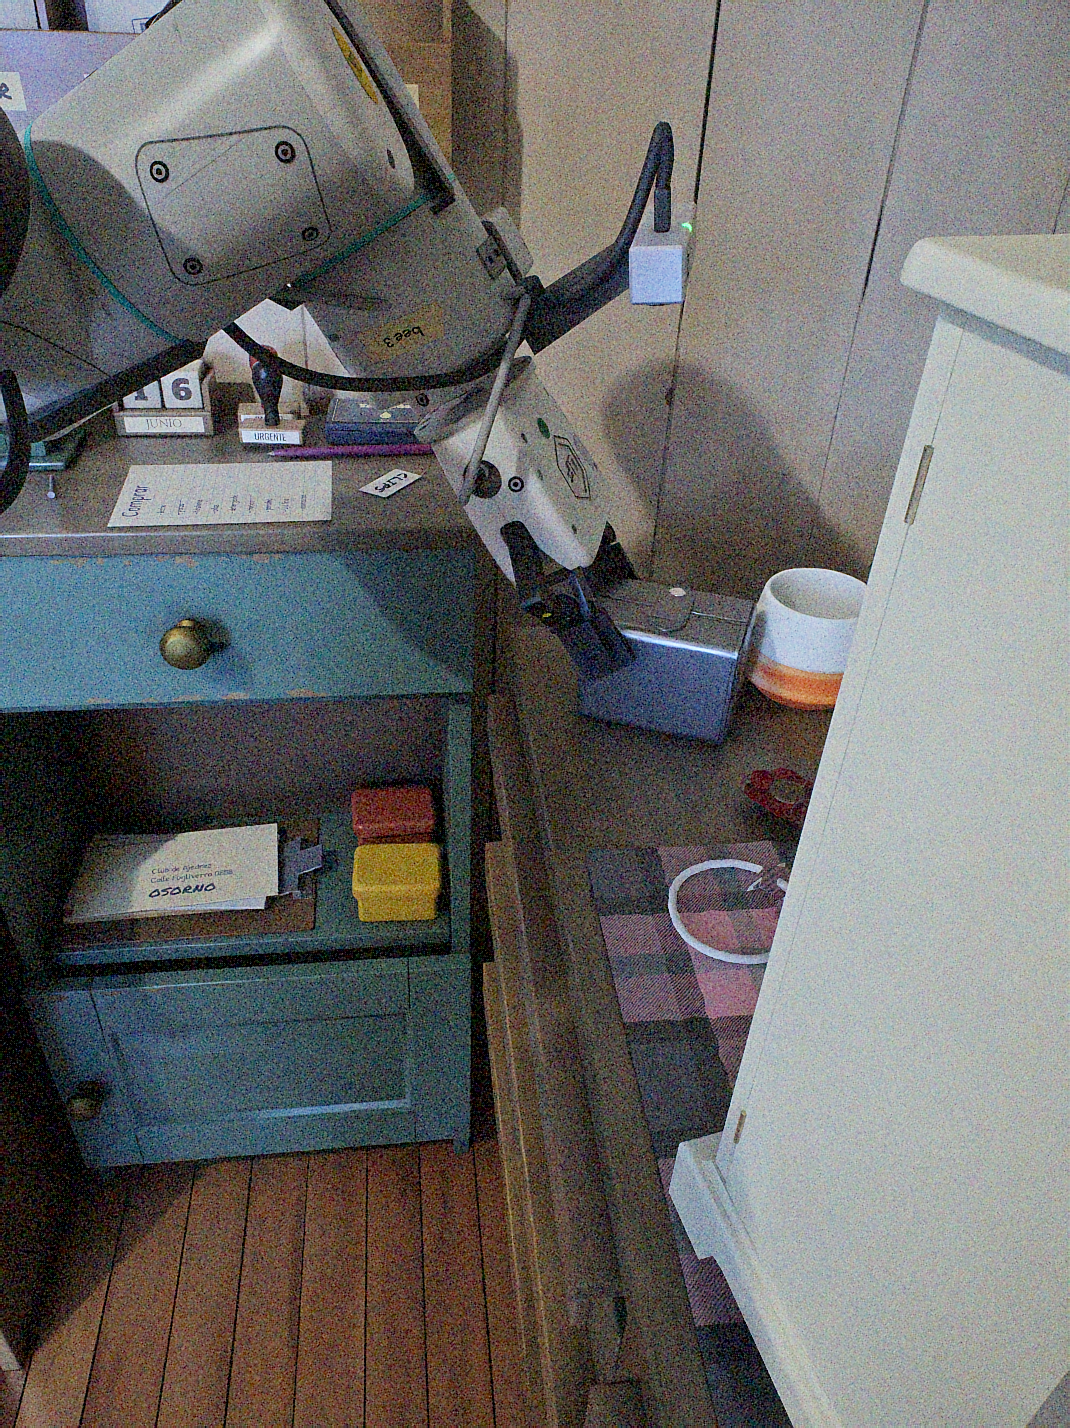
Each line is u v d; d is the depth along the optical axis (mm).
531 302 525
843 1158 278
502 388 505
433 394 538
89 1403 991
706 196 844
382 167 397
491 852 788
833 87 809
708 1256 375
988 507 193
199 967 1058
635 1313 370
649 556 1032
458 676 801
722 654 590
